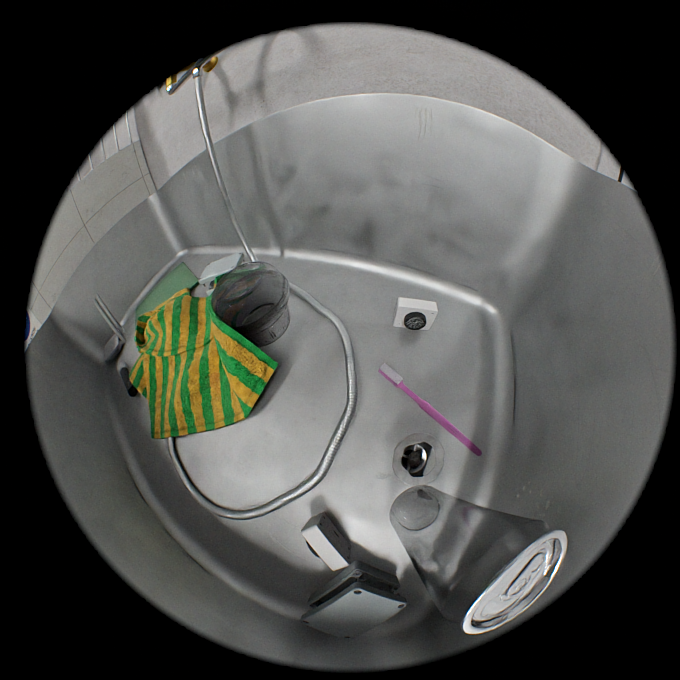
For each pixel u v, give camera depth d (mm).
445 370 236
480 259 233
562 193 65
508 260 204
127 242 245
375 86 72
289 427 205
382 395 223
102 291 209
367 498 161
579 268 83
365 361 247
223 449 185
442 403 213
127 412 189
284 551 120
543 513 52
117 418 173
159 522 82
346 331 260
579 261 81
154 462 154
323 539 106
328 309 283
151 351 217
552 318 136
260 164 205
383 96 77
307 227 313
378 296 308
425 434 195
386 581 85
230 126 135
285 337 271
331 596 80
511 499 101
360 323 279
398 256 301
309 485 160
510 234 172
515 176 102
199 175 220
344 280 331
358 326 277
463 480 160
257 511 139
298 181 230
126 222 201
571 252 92
